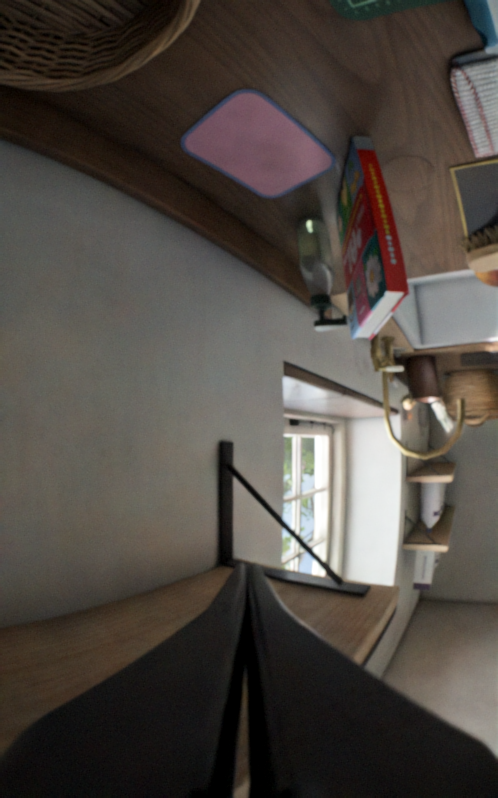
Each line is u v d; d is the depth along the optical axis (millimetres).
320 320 460
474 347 1036
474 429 2099
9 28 103
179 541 369
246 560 437
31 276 250
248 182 381
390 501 1353
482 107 178
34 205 245
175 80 218
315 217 455
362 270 329
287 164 343
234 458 457
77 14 119
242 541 460
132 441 331
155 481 350
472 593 1925
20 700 124
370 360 1028
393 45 153
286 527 374
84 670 172
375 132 272
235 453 459
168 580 351
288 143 307
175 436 377
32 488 246
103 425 306
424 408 2154
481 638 1422
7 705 115
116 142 293
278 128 285
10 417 236
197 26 156
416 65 168
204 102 250
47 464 259
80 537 276
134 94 230
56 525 259
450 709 924
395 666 1396
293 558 1186
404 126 253
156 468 353
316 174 357
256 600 62
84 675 166
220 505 424
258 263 503
